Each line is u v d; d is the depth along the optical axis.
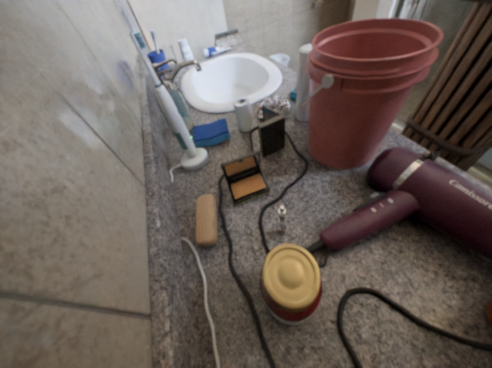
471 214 0.228
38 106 0.167
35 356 0.098
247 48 0.941
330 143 0.345
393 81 0.241
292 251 0.197
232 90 0.948
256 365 0.224
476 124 0.604
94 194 0.192
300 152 0.432
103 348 0.135
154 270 0.228
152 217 0.278
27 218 0.121
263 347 0.229
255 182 0.381
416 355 0.209
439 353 0.207
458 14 1.486
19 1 0.199
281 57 2.294
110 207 0.209
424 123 0.725
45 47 0.211
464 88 0.584
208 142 0.490
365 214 0.276
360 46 0.341
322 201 0.345
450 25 1.528
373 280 0.258
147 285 0.217
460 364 0.200
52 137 0.168
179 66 0.651
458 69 0.583
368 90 0.252
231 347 0.238
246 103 0.458
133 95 0.491
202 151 0.460
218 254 0.315
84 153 0.203
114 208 0.215
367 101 0.264
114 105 0.339
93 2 0.476
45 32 0.222
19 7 0.195
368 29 0.324
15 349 0.092
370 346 0.219
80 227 0.158
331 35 0.329
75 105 0.222
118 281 0.176
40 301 0.112
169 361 0.173
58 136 0.176
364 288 0.249
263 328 0.245
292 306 0.167
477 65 0.541
